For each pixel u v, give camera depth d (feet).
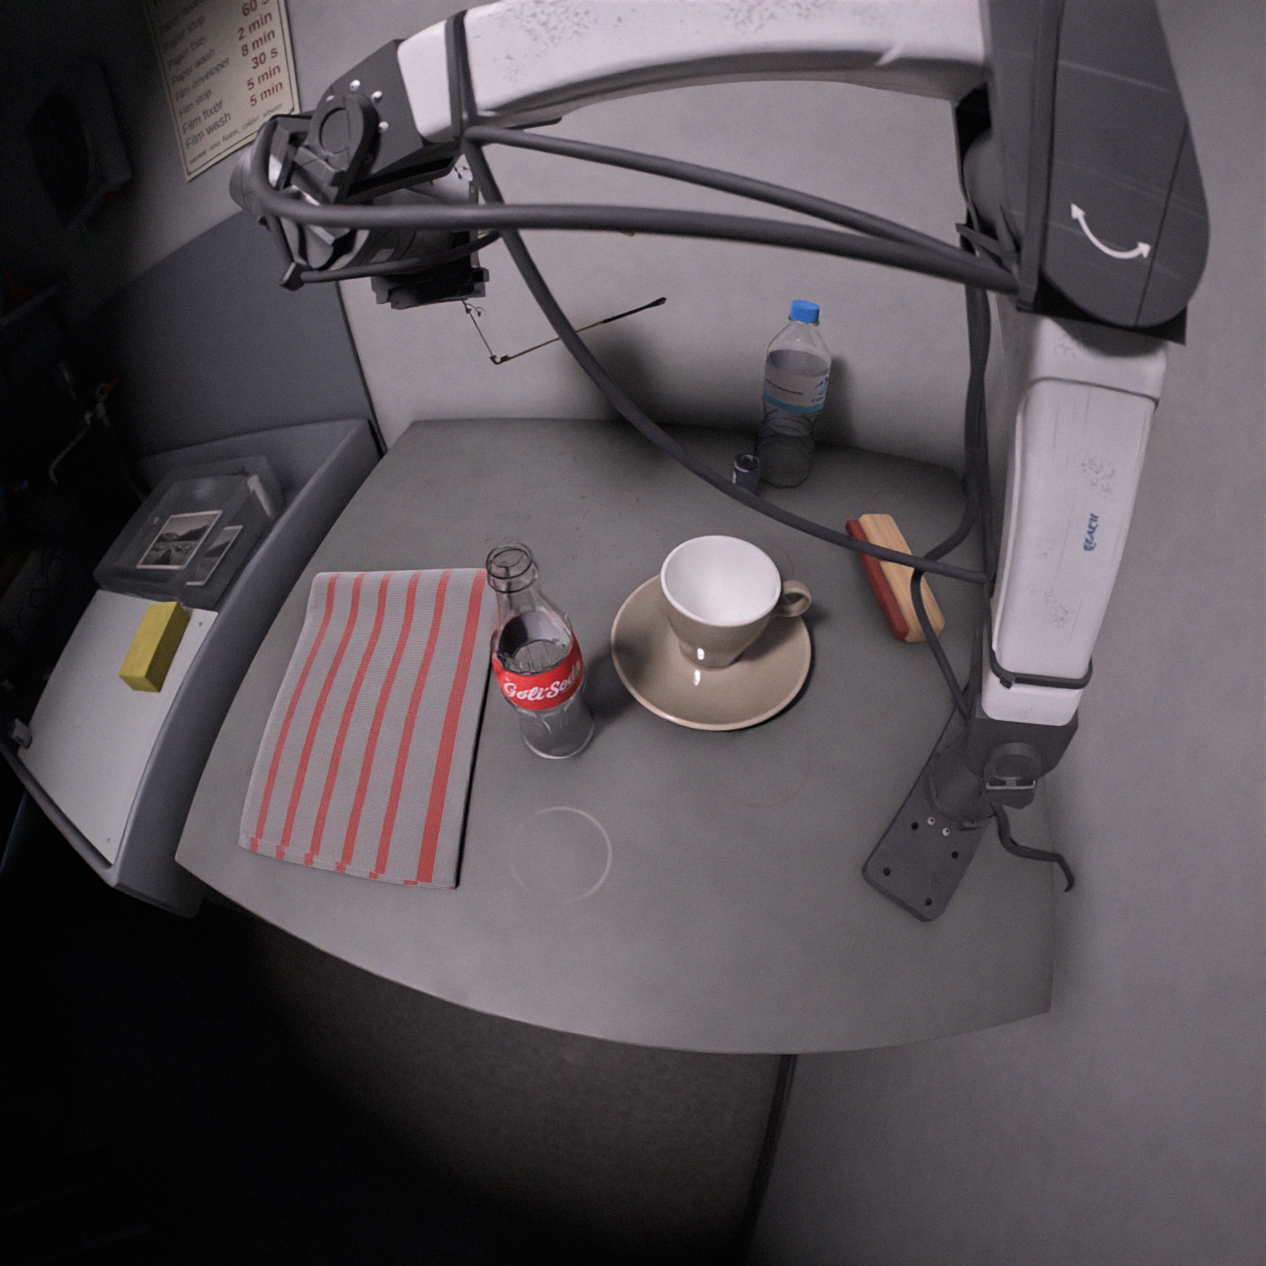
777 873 1.034
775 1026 0.826
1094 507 0.431
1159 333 0.229
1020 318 0.340
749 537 1.632
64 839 3.238
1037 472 0.451
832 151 1.037
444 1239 1.614
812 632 1.410
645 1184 2.141
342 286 1.612
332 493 1.968
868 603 1.467
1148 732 0.747
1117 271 0.202
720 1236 1.747
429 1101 2.526
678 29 0.230
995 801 0.841
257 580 1.588
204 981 2.777
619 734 1.248
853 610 1.453
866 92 0.809
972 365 0.536
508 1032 2.978
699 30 0.226
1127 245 0.178
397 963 0.905
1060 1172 0.358
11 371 1.535
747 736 1.235
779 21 0.194
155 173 0.870
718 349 1.751
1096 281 0.223
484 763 1.205
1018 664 0.648
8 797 3.065
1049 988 0.743
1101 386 0.319
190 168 0.919
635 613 1.391
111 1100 1.476
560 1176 2.180
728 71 0.281
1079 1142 0.374
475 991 0.882
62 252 0.976
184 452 2.294
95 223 0.937
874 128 0.917
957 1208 0.546
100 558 2.360
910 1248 0.560
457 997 0.870
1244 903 0.312
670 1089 2.698
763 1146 2.275
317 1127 2.140
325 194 0.426
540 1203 1.987
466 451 1.971
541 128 1.102
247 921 3.266
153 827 1.046
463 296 0.963
